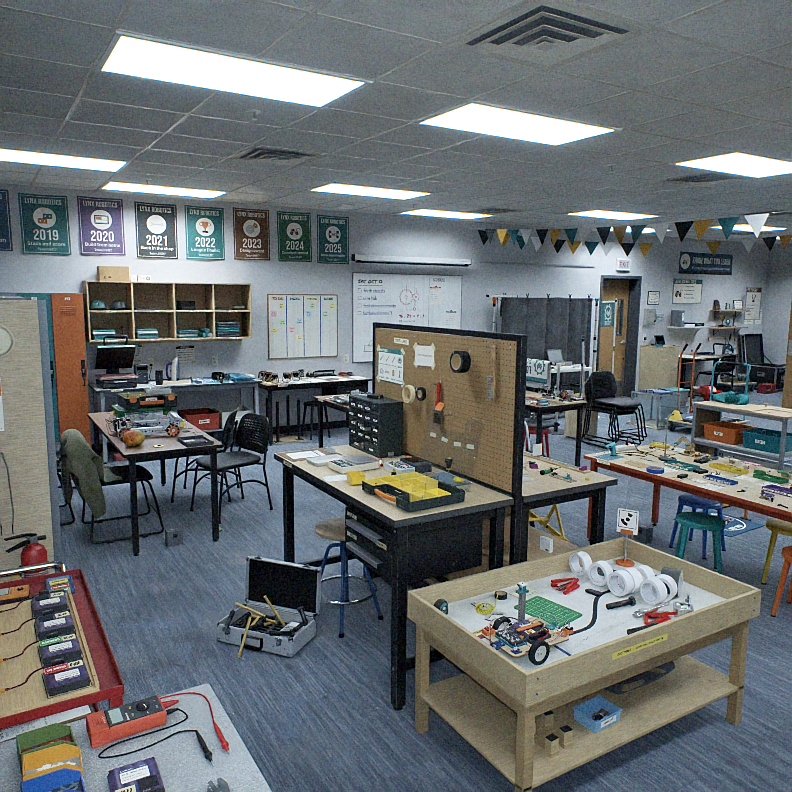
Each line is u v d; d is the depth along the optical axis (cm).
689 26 274.9
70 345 717.0
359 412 416.4
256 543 508.0
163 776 135.2
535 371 956.5
